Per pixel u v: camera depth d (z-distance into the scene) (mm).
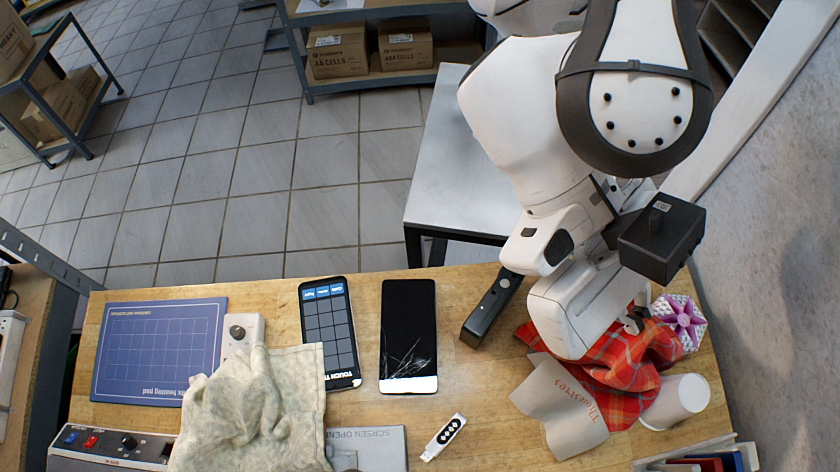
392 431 475
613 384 426
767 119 392
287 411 498
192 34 2444
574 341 357
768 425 402
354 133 1874
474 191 716
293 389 513
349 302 566
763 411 415
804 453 332
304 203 1700
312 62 1801
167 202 1745
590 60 207
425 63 1865
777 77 347
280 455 471
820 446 309
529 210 359
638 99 199
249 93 2065
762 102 381
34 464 443
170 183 1799
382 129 1878
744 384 460
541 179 331
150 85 2200
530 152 319
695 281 584
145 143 1948
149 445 444
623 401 469
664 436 462
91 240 1670
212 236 1644
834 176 302
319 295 572
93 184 1842
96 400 503
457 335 547
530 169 330
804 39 294
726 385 500
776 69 346
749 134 423
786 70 331
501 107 311
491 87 307
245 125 1947
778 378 394
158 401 506
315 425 451
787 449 361
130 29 2617
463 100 331
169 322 563
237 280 1543
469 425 490
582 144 238
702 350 512
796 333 368
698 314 488
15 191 1882
